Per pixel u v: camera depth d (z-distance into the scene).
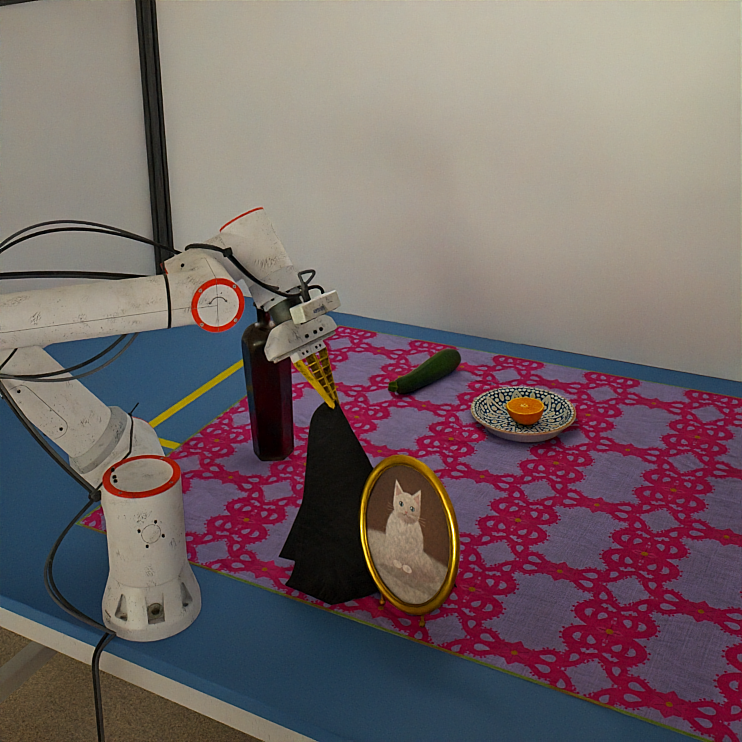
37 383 1.653
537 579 1.646
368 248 2.680
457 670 1.467
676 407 2.149
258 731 1.452
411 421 2.160
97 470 1.683
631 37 2.265
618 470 1.934
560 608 1.577
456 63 2.486
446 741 1.346
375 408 2.224
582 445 2.027
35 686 2.777
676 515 1.787
